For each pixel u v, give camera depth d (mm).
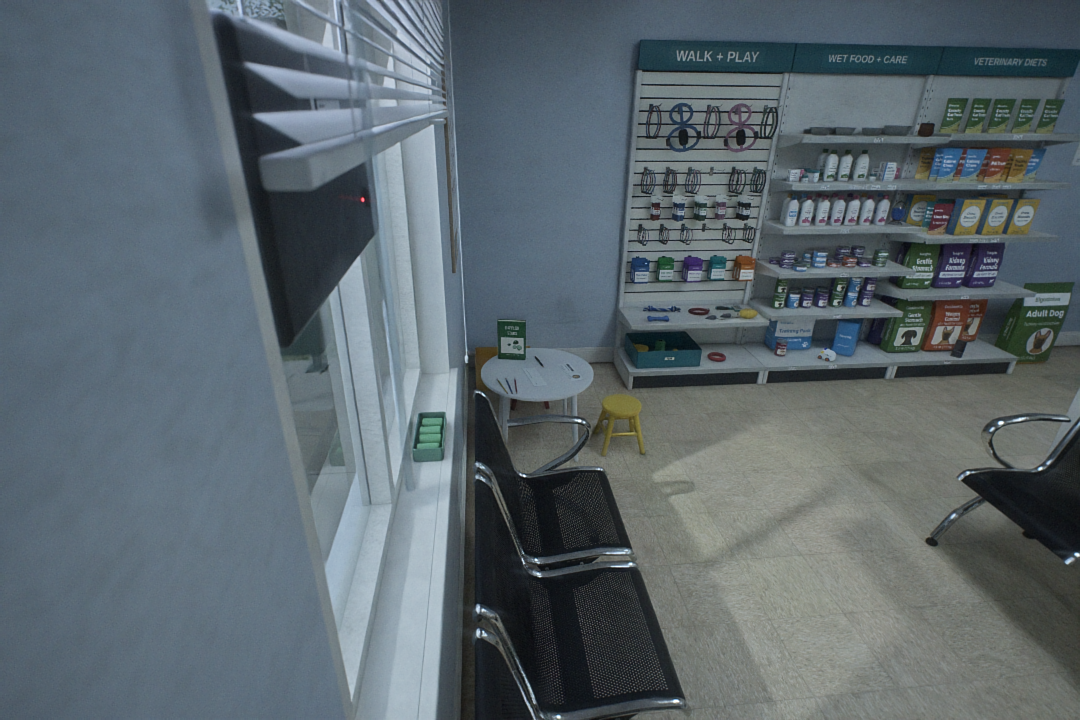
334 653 439
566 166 3579
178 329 230
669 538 2506
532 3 3177
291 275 462
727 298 4045
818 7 3336
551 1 3182
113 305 190
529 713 1238
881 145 3696
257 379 308
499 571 1378
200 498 243
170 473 220
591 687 1444
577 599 1697
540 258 3820
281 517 337
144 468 204
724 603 2183
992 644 2028
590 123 3483
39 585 155
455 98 3345
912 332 4006
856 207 3626
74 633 167
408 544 1238
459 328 3038
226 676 261
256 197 408
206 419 250
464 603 2170
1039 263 4239
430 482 1441
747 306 4028
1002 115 3529
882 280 4110
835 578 2304
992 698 1843
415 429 1591
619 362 4008
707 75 3392
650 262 3867
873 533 2548
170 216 227
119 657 187
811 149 3660
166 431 219
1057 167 3924
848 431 3344
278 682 323
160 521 212
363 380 1153
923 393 3795
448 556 1673
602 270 3903
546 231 3745
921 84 3555
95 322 180
